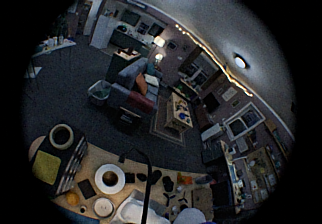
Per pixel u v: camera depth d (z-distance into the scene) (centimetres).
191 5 88.4
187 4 91.5
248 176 123.2
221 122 279.0
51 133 19.6
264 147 121.6
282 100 71.9
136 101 136.4
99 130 129.3
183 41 257.8
